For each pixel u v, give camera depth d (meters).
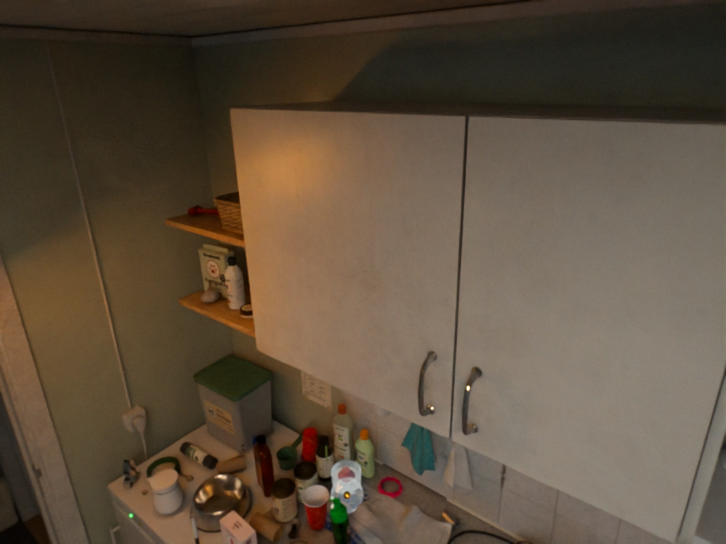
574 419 0.798
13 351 1.389
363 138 0.893
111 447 1.710
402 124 0.834
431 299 0.906
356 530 1.410
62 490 1.586
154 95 1.581
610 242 0.684
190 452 1.757
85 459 1.642
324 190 0.991
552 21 0.962
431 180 0.831
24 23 1.218
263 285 1.215
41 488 1.543
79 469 1.632
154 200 1.653
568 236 0.717
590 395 0.769
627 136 0.633
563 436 0.820
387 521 1.439
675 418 0.700
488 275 0.818
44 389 1.490
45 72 1.327
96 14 1.085
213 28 1.399
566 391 0.792
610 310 0.711
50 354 1.484
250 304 1.624
